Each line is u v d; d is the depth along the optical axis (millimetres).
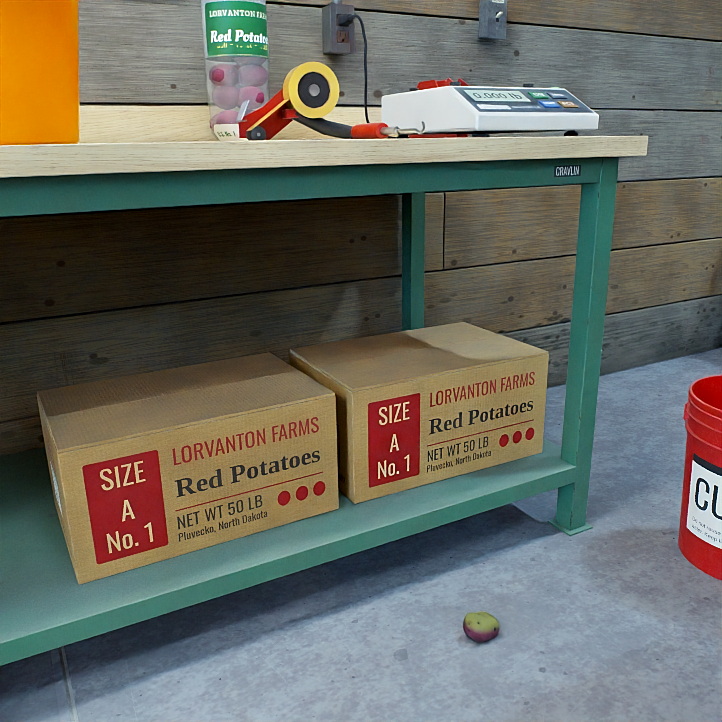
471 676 1169
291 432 1284
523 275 2337
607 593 1377
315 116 1459
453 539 1578
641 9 2291
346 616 1326
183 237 1758
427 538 1584
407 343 1628
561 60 2184
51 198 902
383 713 1096
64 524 1223
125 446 1134
